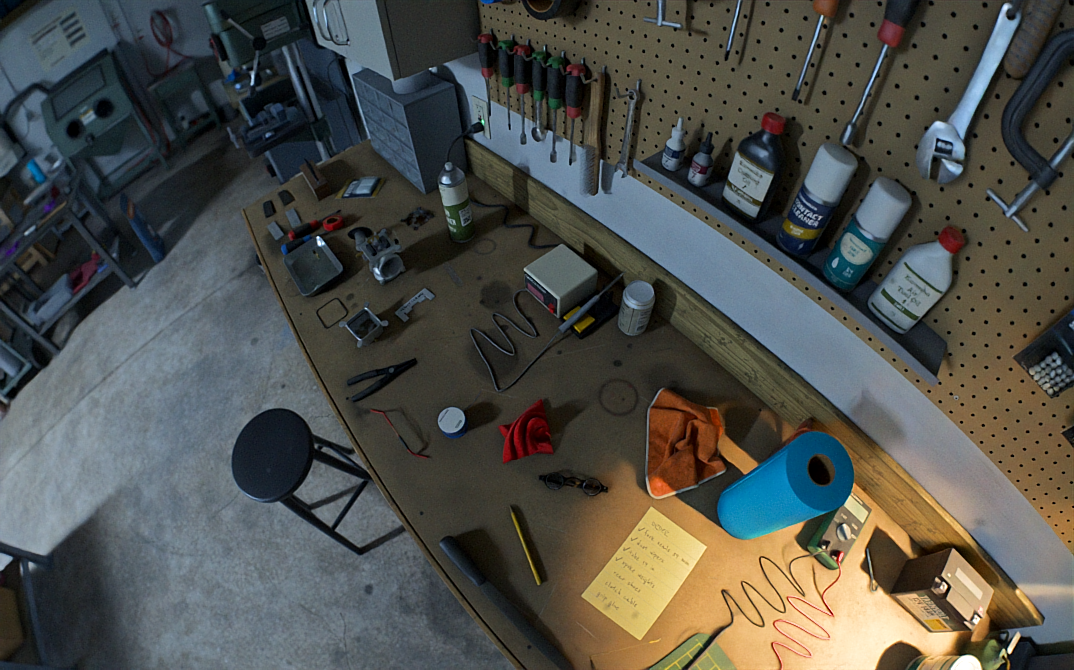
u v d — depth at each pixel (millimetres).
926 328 428
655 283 885
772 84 441
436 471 744
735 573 619
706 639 555
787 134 467
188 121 3417
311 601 1289
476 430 791
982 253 326
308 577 1344
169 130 3386
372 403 824
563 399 826
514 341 906
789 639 538
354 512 1511
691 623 576
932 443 513
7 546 881
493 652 1221
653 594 610
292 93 2138
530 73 783
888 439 593
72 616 1009
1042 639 350
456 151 1180
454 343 905
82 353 1948
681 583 617
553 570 641
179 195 2928
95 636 992
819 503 441
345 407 818
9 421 1583
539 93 763
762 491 527
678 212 741
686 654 544
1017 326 316
